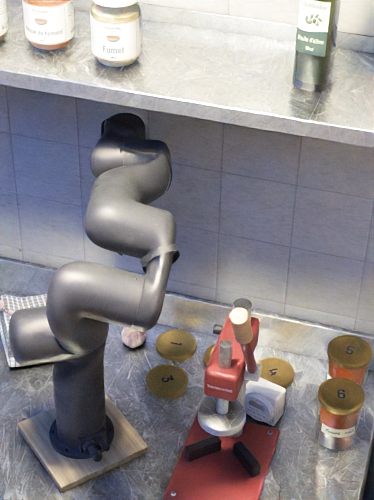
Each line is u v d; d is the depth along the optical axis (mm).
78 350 1641
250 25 1843
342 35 1803
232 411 1864
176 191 2114
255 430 2063
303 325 2202
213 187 2080
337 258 2092
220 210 2109
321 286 2147
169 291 2277
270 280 2178
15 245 2338
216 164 2045
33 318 1725
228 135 1997
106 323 1670
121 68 1753
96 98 1720
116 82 1715
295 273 2147
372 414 2120
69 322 1582
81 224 2243
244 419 1857
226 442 2038
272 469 2004
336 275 2118
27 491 1956
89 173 2154
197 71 1748
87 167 2146
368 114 1643
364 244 2053
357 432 2082
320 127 1627
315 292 2161
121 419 2077
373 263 2073
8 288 2404
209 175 2066
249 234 2123
